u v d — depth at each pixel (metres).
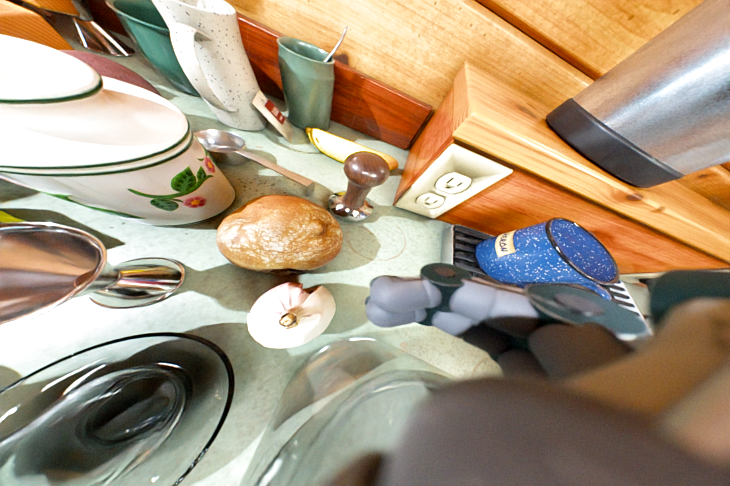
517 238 0.168
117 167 0.083
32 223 0.074
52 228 0.076
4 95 0.061
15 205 0.121
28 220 0.119
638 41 0.170
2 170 0.071
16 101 0.062
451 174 0.161
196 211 0.137
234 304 0.132
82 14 0.186
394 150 0.312
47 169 0.072
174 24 0.122
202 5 0.149
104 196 0.096
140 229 0.137
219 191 0.143
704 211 0.218
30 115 0.069
